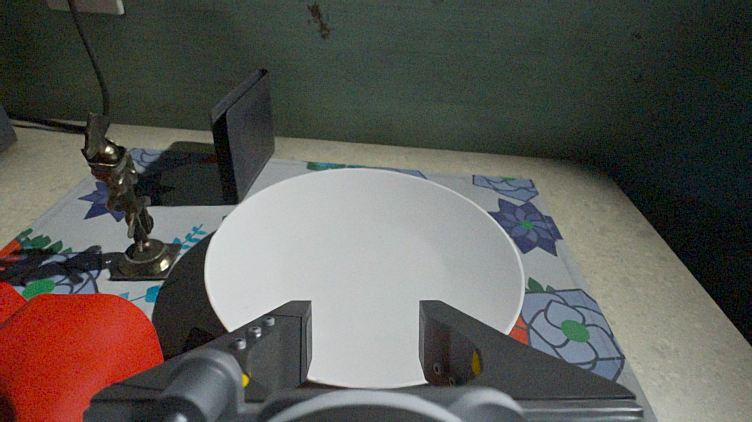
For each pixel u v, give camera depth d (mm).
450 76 438
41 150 423
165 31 423
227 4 405
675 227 542
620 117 457
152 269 290
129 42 430
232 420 92
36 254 301
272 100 462
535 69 430
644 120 458
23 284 278
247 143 363
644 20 399
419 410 67
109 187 254
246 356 118
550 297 302
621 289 315
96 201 358
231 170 349
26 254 301
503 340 130
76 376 162
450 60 429
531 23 405
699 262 576
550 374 108
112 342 182
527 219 381
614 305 301
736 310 629
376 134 481
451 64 431
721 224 536
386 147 482
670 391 246
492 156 482
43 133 453
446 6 399
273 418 70
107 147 233
